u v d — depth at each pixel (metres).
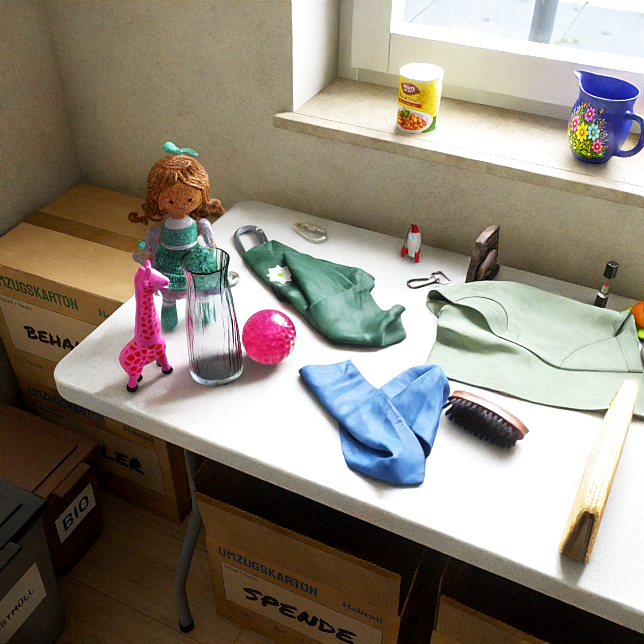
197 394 1.094
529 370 1.130
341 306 1.226
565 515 0.934
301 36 1.358
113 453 1.736
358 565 1.225
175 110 1.544
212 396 1.091
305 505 1.793
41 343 1.588
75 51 1.572
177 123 1.562
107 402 1.085
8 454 1.569
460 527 0.919
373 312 1.238
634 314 1.199
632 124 1.351
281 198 1.555
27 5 1.500
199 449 1.046
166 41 1.454
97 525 1.728
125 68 1.539
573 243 1.319
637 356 1.145
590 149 1.234
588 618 1.565
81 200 1.676
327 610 1.395
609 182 1.215
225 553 1.436
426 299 1.273
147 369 1.135
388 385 1.091
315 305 1.214
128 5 1.445
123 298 1.400
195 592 1.655
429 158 1.314
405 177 1.393
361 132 1.354
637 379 1.117
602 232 1.283
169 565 1.707
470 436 1.034
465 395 1.049
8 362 1.746
